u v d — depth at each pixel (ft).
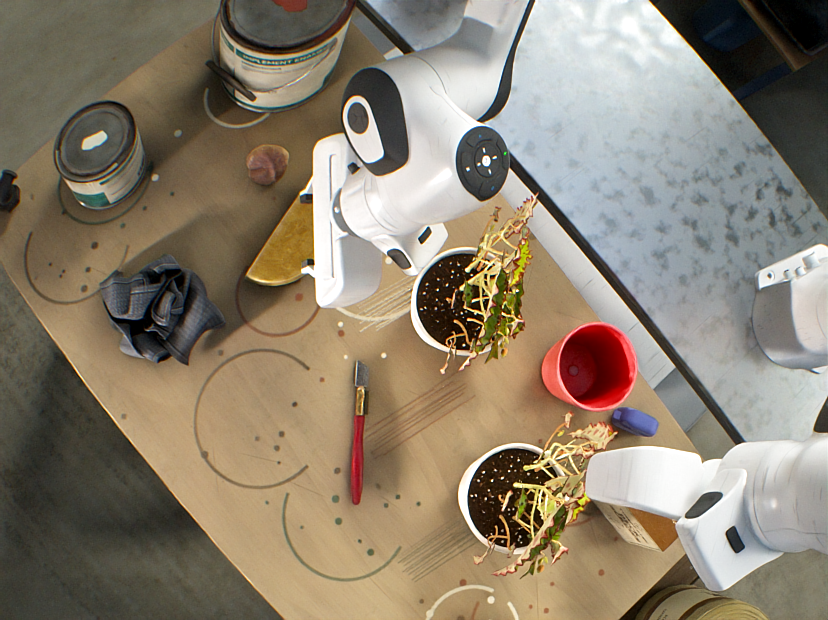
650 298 3.795
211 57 2.821
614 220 3.683
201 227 2.954
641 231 3.737
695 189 3.807
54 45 4.267
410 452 3.402
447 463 3.463
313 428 3.246
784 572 7.047
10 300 4.568
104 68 4.499
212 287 3.012
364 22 4.546
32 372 4.723
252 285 3.072
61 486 4.918
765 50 6.400
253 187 3.006
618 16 3.541
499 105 2.466
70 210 2.718
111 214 2.795
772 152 3.937
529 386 3.546
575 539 3.708
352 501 3.298
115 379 2.915
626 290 3.762
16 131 4.316
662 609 5.872
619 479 2.242
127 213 2.822
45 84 4.325
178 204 2.900
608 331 3.342
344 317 3.229
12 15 4.008
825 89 6.669
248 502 3.186
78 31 4.323
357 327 3.254
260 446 3.176
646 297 3.787
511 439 3.548
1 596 4.814
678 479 2.247
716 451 6.666
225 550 3.174
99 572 5.093
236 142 2.943
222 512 3.152
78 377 4.867
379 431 3.345
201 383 3.054
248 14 2.326
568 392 3.585
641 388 3.731
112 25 4.431
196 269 2.976
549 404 3.588
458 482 3.490
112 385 2.914
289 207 3.076
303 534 3.284
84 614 5.079
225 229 2.993
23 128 4.336
